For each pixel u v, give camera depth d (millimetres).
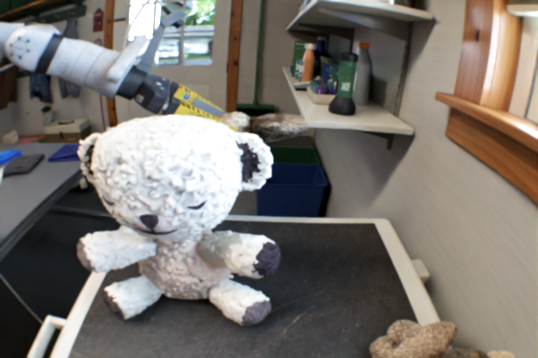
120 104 2134
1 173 926
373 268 487
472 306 407
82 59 317
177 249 349
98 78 339
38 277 1220
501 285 350
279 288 438
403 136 772
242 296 357
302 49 1353
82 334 300
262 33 1903
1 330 807
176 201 272
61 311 1060
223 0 1750
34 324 929
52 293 1148
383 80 906
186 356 305
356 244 549
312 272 475
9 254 1311
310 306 406
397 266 493
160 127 280
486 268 397
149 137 263
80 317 328
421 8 592
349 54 663
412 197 708
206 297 392
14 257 1302
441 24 521
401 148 785
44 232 1585
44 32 265
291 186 1548
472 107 398
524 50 348
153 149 256
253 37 1917
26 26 250
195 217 291
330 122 674
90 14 1690
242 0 1746
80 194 2078
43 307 1045
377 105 914
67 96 1978
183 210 278
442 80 558
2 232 631
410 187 723
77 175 1061
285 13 1824
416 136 696
